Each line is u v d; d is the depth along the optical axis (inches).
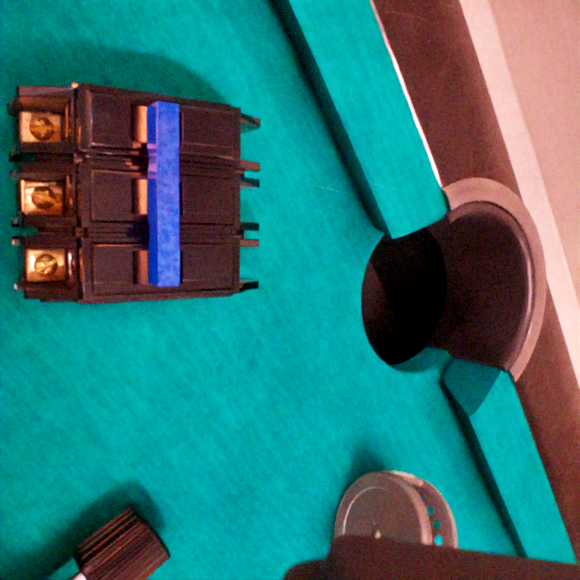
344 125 10.46
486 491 16.71
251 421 11.81
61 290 7.36
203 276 8.06
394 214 11.26
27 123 7.64
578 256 60.21
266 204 11.40
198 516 11.37
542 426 15.12
